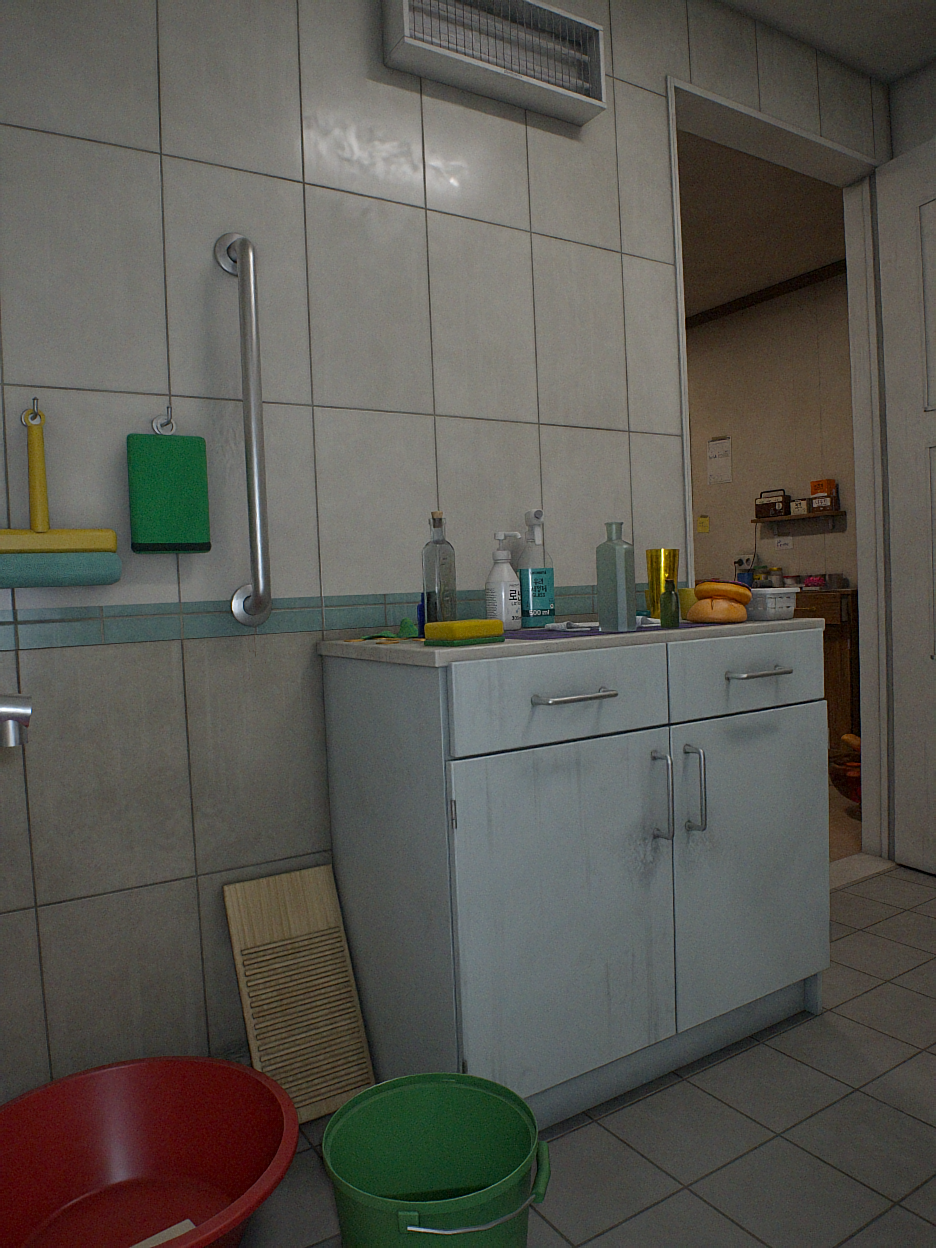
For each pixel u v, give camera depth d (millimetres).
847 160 2388
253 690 1501
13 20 1276
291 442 1530
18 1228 1122
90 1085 1281
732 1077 1473
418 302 1659
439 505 1690
